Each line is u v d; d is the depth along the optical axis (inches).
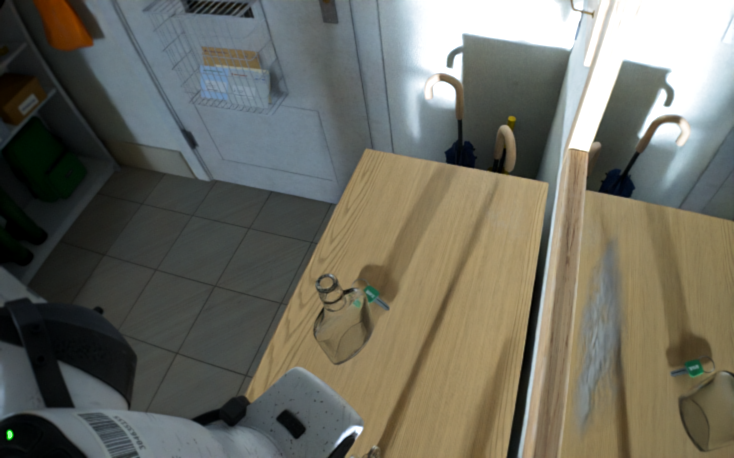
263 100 55.48
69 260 70.07
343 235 27.74
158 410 56.61
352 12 45.59
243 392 58.48
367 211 28.86
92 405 8.55
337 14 46.27
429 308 24.91
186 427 7.75
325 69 52.99
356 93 55.02
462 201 29.42
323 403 10.76
